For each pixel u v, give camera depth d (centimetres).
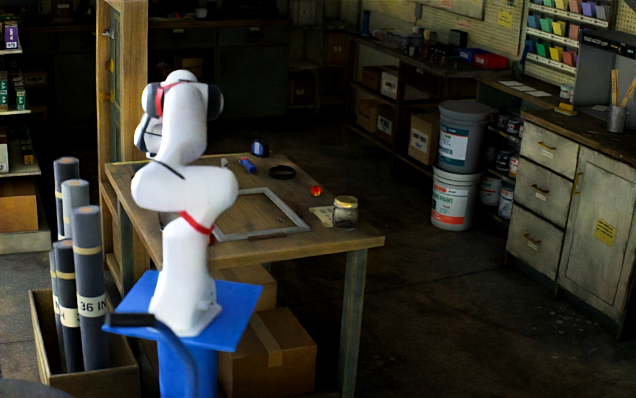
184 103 196.4
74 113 588.0
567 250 374.4
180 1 646.4
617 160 340.5
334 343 339.8
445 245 448.9
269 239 239.9
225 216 255.1
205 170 187.5
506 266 424.5
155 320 137.0
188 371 143.7
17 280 370.3
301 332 265.7
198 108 197.6
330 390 265.2
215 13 648.2
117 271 370.3
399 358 330.1
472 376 317.7
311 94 703.3
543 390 307.5
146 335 183.4
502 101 491.3
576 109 408.9
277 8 683.8
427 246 446.4
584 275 363.1
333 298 380.6
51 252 262.1
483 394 304.7
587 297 361.8
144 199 183.6
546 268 389.7
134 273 306.7
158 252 225.4
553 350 338.9
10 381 166.4
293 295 381.2
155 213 253.3
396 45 554.4
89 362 237.4
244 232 243.8
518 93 442.7
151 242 231.6
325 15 719.7
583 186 361.5
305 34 716.1
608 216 346.7
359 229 251.5
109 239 387.2
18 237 397.1
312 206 268.3
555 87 461.7
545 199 388.1
